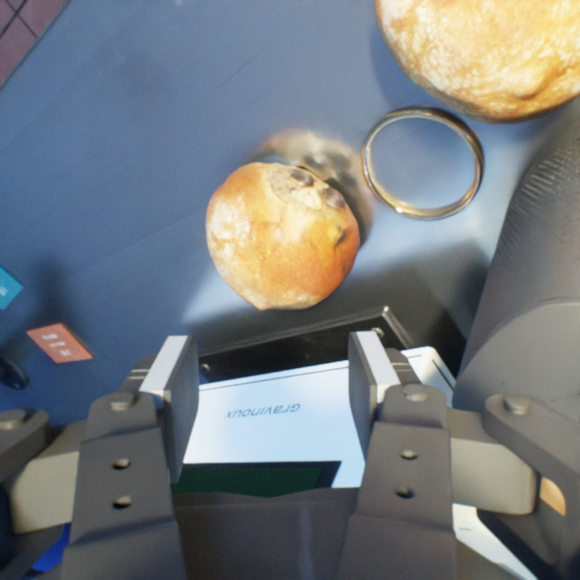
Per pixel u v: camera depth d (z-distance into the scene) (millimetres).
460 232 327
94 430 98
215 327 500
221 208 331
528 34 190
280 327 460
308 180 331
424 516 67
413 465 78
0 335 720
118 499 71
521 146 278
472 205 312
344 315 417
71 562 57
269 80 312
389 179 323
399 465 78
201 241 429
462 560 69
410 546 59
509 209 276
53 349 675
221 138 354
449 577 55
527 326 176
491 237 320
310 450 306
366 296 394
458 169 301
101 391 705
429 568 56
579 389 178
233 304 466
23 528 100
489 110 221
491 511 106
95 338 614
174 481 121
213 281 457
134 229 454
